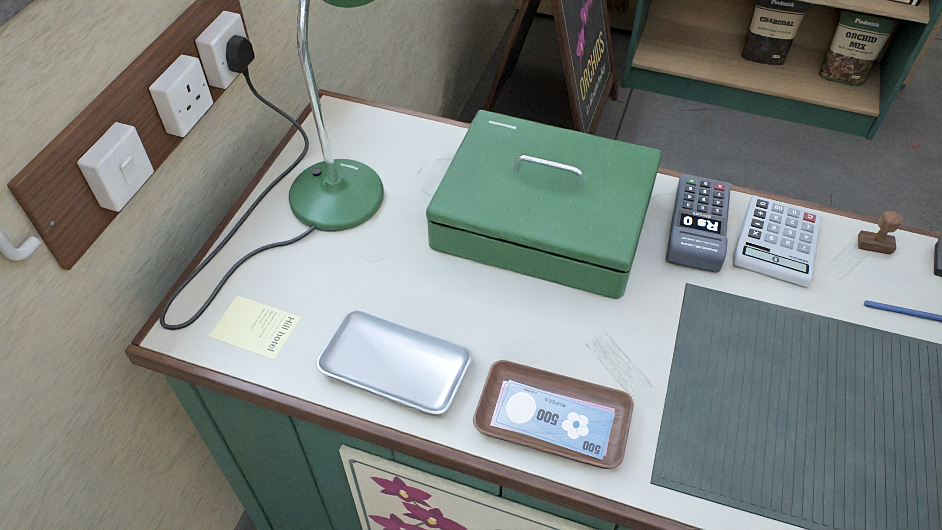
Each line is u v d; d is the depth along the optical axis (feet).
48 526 3.754
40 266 3.259
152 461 4.507
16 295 3.173
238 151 4.528
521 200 3.611
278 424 3.665
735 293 3.629
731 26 9.257
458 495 3.462
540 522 3.376
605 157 3.798
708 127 8.803
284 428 3.678
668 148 8.578
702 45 9.172
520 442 3.075
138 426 4.274
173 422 4.619
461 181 3.690
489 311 3.560
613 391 3.228
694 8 9.243
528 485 3.039
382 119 4.412
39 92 3.015
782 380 3.317
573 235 3.474
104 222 3.503
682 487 3.016
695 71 8.855
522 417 3.199
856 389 3.290
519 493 3.319
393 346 3.422
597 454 3.095
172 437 4.653
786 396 3.272
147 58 3.493
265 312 3.552
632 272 3.708
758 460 3.084
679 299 3.606
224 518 5.657
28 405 3.406
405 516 3.921
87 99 3.268
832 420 3.201
